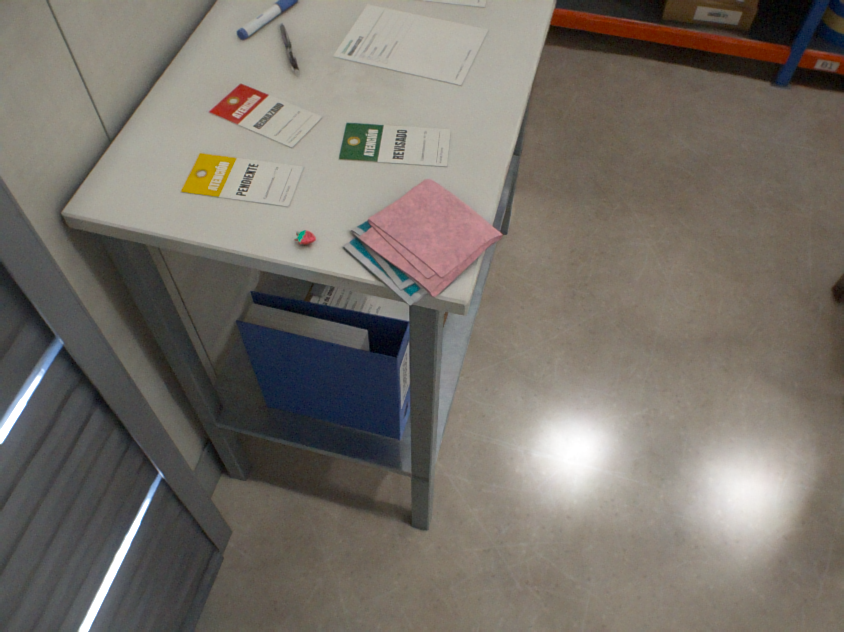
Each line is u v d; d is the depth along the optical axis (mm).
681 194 2271
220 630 1553
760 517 1694
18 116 855
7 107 835
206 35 1165
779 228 2194
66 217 955
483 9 1206
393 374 1236
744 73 2606
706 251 2142
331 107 1068
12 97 839
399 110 1064
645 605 1584
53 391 930
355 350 1204
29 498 930
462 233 905
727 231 2186
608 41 2706
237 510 1701
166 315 1174
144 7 1048
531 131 2429
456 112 1062
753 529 1678
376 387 1292
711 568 1628
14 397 872
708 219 2213
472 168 998
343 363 1252
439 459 1774
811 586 1606
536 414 1843
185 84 1097
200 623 1560
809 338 1973
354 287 907
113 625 1226
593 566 1631
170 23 1122
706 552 1649
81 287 1052
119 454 1130
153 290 1116
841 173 2326
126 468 1166
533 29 1176
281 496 1720
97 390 1001
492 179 987
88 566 1112
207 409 1427
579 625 1561
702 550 1651
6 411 864
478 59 1132
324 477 1747
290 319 1248
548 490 1731
